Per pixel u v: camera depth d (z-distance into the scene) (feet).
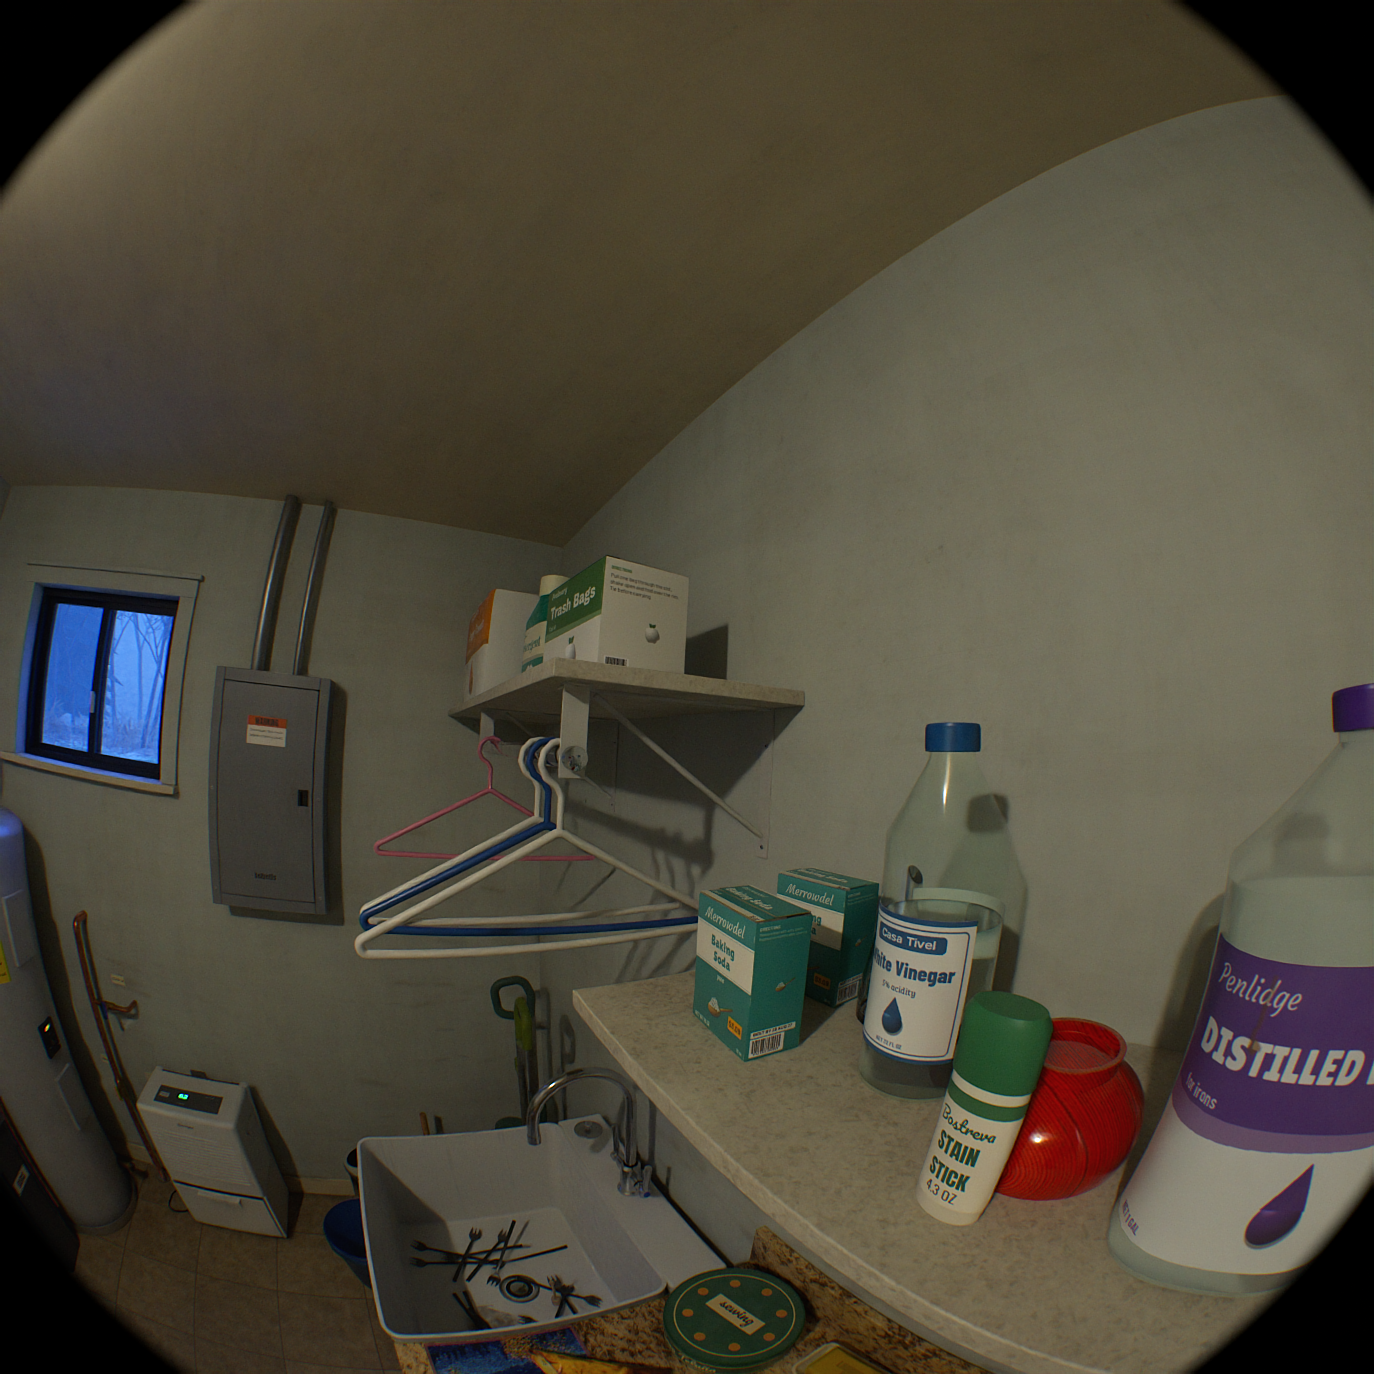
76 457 2.095
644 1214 2.136
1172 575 0.895
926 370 1.606
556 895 4.646
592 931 1.884
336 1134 3.461
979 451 1.428
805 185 1.375
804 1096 0.878
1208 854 0.750
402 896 1.576
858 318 1.915
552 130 1.117
